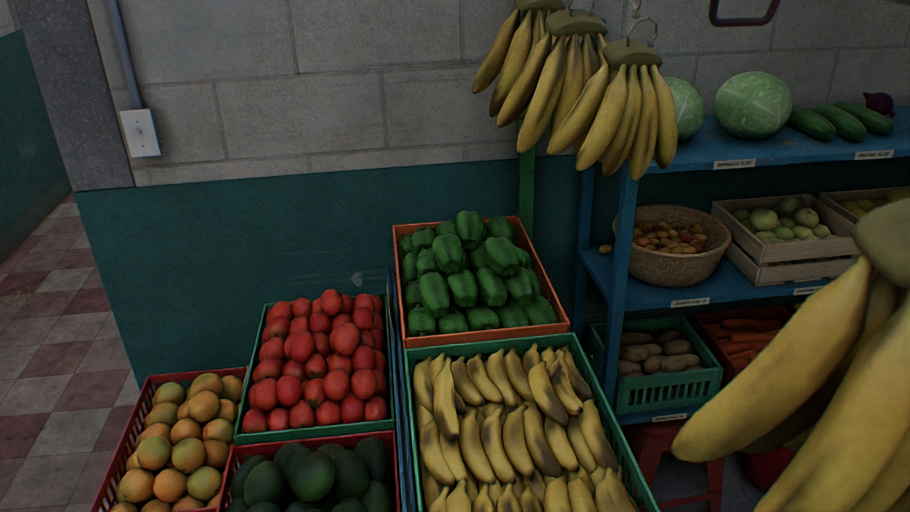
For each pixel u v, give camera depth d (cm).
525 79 112.7
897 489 41.4
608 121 85.3
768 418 43.5
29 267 366.0
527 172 168.4
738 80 149.3
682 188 182.0
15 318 319.7
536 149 171.0
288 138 161.4
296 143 162.3
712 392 179.4
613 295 156.7
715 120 167.4
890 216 39.7
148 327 182.2
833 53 168.0
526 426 103.6
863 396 38.4
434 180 171.7
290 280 180.7
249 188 166.4
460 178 172.3
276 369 142.2
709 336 189.6
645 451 183.5
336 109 159.5
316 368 143.0
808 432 50.4
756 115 145.9
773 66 167.8
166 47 147.5
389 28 151.8
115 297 176.4
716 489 195.7
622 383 173.4
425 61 156.6
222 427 159.8
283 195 168.5
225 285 178.9
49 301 333.1
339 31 150.8
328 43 151.7
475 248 146.1
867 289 40.1
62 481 226.4
